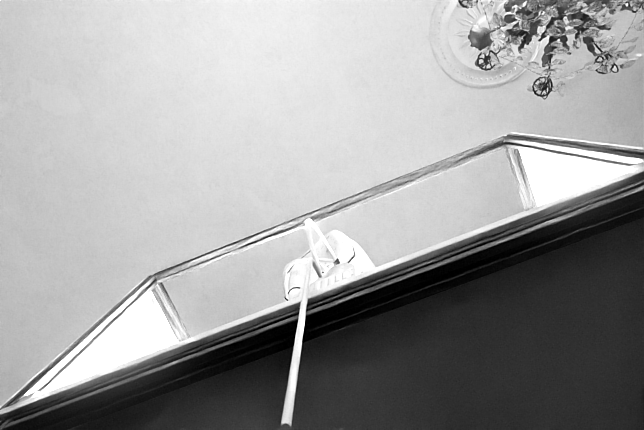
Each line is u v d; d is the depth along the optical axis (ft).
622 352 2.468
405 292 2.290
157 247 10.074
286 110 9.421
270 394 2.534
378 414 2.558
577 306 2.412
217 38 9.123
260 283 10.245
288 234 9.995
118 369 2.509
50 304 10.380
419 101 9.368
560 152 3.369
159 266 10.169
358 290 2.345
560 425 2.568
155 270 10.190
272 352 2.333
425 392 2.527
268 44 9.143
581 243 2.337
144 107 9.422
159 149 9.607
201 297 10.325
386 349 2.471
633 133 9.487
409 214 9.884
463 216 9.888
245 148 9.594
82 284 10.271
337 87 9.316
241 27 9.076
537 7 5.759
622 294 2.396
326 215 4.559
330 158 9.630
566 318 2.427
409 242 10.021
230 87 9.327
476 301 2.409
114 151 9.621
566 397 2.529
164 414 2.565
